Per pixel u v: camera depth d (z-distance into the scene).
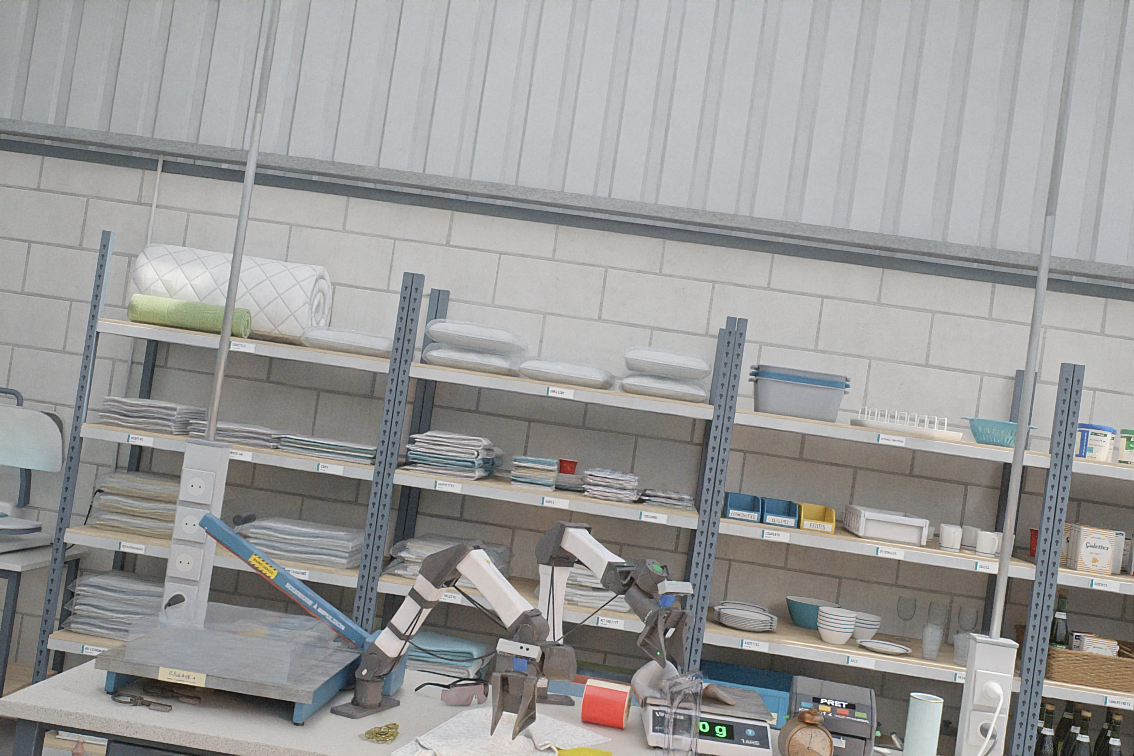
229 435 4.787
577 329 5.226
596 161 5.297
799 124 5.266
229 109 5.417
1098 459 4.500
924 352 5.124
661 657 2.817
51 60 5.481
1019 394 5.035
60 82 5.497
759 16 5.273
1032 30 5.192
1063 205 5.156
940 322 5.123
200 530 3.275
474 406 5.244
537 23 5.360
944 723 4.876
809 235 5.054
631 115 5.294
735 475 5.156
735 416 4.552
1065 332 5.088
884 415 5.126
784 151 5.244
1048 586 4.450
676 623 2.887
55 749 4.679
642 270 5.218
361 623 4.625
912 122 5.217
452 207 5.277
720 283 5.194
